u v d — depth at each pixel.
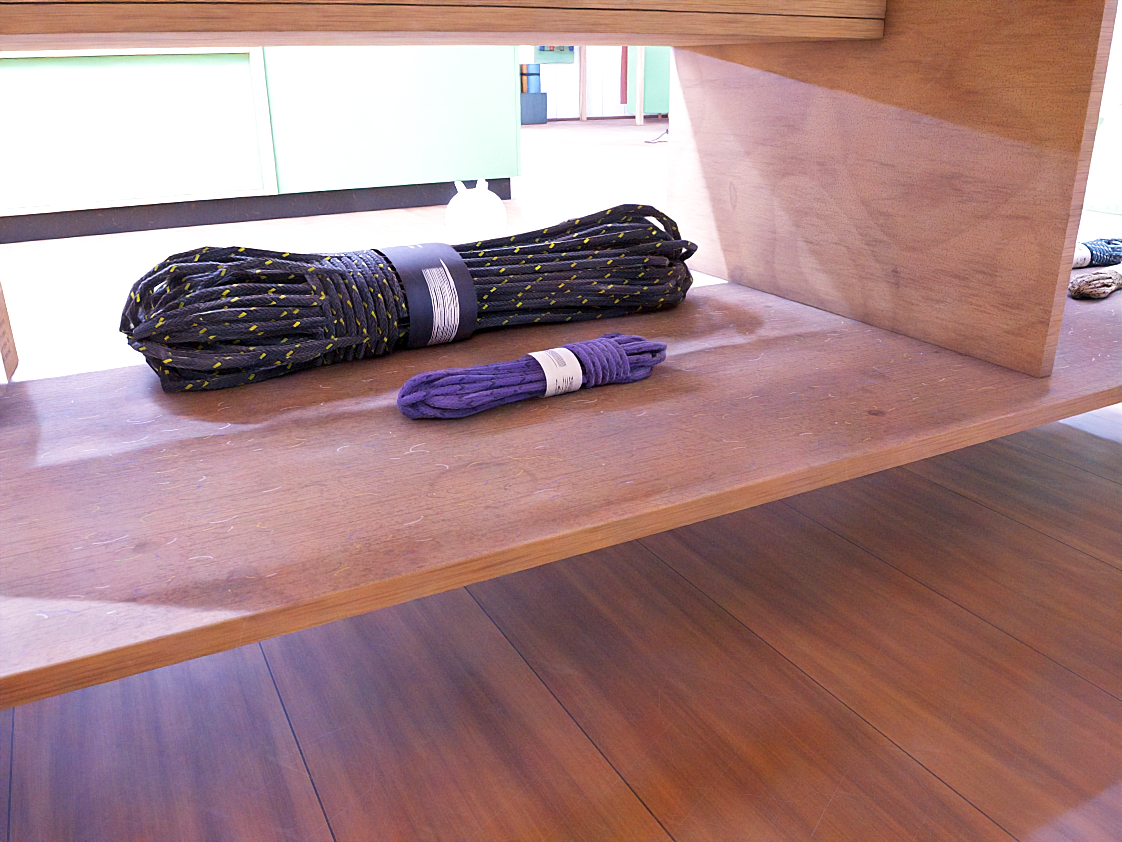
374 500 0.574
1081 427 1.215
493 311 0.926
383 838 0.572
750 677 0.723
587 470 0.615
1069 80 0.712
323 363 0.844
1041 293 0.770
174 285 0.791
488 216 2.429
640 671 0.732
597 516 0.551
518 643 0.769
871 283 0.940
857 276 0.956
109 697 0.702
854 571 0.873
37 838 0.569
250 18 0.606
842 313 0.985
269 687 0.715
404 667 0.739
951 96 0.812
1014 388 0.763
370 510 0.561
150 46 0.838
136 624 0.446
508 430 0.683
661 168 4.398
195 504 0.570
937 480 1.063
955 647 0.756
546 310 0.948
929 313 0.881
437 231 2.729
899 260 0.902
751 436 0.668
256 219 2.979
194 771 0.627
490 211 2.431
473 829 0.579
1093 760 0.627
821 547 0.918
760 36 0.810
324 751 0.647
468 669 0.736
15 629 0.441
